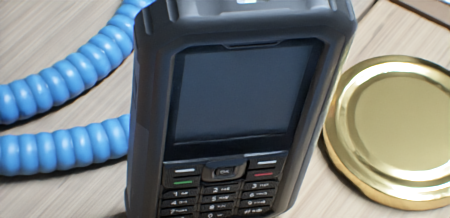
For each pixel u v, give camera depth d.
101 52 0.404
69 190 0.387
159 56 0.282
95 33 0.427
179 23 0.274
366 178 0.397
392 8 0.456
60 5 0.432
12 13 0.426
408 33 0.449
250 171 0.350
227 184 0.356
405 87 0.422
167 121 0.313
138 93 0.300
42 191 0.386
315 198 0.400
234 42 0.282
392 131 0.410
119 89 0.414
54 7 0.431
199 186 0.354
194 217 0.374
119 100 0.411
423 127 0.413
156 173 0.337
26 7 0.429
